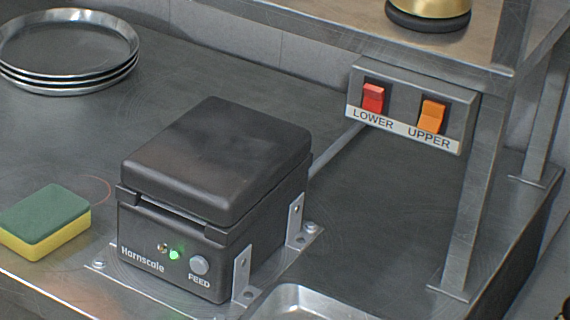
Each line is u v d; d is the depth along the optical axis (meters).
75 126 1.373
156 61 1.529
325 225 1.198
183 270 1.075
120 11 1.674
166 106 1.420
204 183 1.032
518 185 1.272
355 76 1.022
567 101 1.294
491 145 1.000
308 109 1.418
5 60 1.477
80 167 1.291
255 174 1.048
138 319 1.060
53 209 1.163
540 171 1.270
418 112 0.996
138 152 1.078
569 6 1.074
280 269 1.126
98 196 1.240
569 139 1.315
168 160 1.066
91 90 1.437
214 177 1.041
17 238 1.133
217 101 1.168
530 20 0.936
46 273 1.119
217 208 1.012
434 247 1.167
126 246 1.112
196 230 1.046
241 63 1.527
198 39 1.604
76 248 1.156
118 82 1.474
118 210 1.095
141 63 1.523
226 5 1.105
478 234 1.065
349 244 1.169
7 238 1.146
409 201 1.241
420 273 1.128
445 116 0.979
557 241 1.180
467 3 1.015
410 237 1.182
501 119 0.982
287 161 1.086
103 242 1.166
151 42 1.580
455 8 1.006
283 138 1.105
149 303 1.081
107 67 1.465
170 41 1.583
